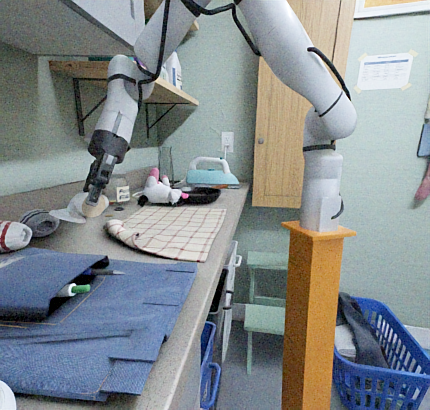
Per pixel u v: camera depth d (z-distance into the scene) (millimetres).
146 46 623
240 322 1849
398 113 1483
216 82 1589
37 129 832
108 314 357
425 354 1268
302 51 605
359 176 1572
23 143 789
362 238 1639
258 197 1538
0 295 352
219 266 559
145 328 332
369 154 1542
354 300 1643
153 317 350
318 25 1339
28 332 337
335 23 1328
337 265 799
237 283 1825
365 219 1615
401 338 1427
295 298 843
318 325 820
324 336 836
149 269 478
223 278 1338
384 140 1518
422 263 1618
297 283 829
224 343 1494
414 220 1577
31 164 816
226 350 1611
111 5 609
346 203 1612
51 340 326
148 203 1083
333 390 1395
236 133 1628
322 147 747
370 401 1248
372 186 1573
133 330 330
